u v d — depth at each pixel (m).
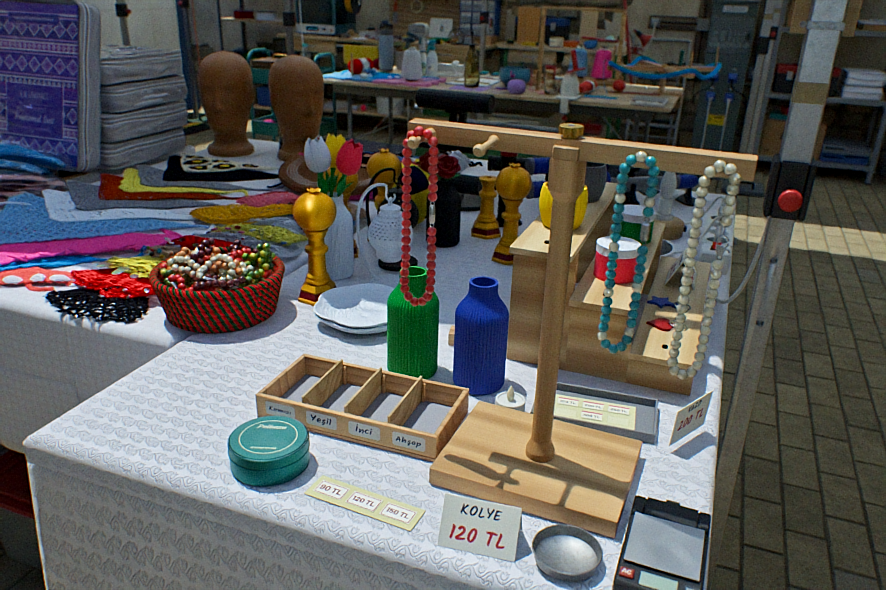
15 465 1.656
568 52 5.375
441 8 6.085
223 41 7.126
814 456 2.145
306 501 0.758
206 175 1.918
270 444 0.786
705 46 5.604
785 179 1.002
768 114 5.476
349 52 5.812
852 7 0.943
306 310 1.187
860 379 2.569
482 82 3.776
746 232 4.072
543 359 0.751
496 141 0.684
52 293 1.190
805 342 2.825
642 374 0.987
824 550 1.781
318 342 1.085
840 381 2.552
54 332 1.166
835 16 0.919
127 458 0.817
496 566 0.682
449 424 0.850
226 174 1.945
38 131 1.880
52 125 1.861
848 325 2.979
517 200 1.366
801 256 3.729
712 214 1.603
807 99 0.963
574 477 0.771
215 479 0.787
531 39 5.609
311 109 2.038
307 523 0.734
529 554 0.697
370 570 0.719
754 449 2.161
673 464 0.834
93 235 1.458
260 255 1.140
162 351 1.092
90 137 1.861
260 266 1.141
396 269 1.351
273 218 1.532
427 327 0.960
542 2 5.948
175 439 0.852
